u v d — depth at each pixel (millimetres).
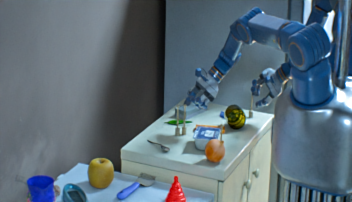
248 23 2938
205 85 3262
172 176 3106
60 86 3166
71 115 3276
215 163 3067
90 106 3416
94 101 3443
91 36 3343
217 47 3837
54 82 3120
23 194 3013
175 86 3975
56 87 3139
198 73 3236
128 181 3106
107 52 3493
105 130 3572
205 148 3063
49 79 3083
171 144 3219
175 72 3957
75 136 3329
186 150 3170
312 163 2800
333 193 2825
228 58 3261
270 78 3337
